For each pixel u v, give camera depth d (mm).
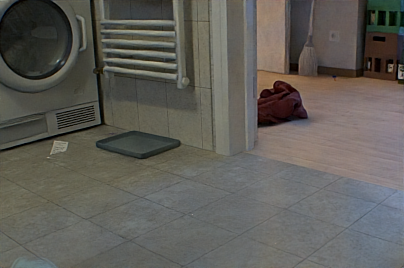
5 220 1320
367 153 1889
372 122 2350
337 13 3583
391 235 1243
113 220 1329
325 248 1183
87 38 2121
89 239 1222
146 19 1942
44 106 2029
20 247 1175
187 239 1227
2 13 1747
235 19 1714
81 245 1192
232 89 1785
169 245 1197
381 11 3673
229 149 1846
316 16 3699
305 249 1179
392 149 1939
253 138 1949
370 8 3458
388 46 3455
